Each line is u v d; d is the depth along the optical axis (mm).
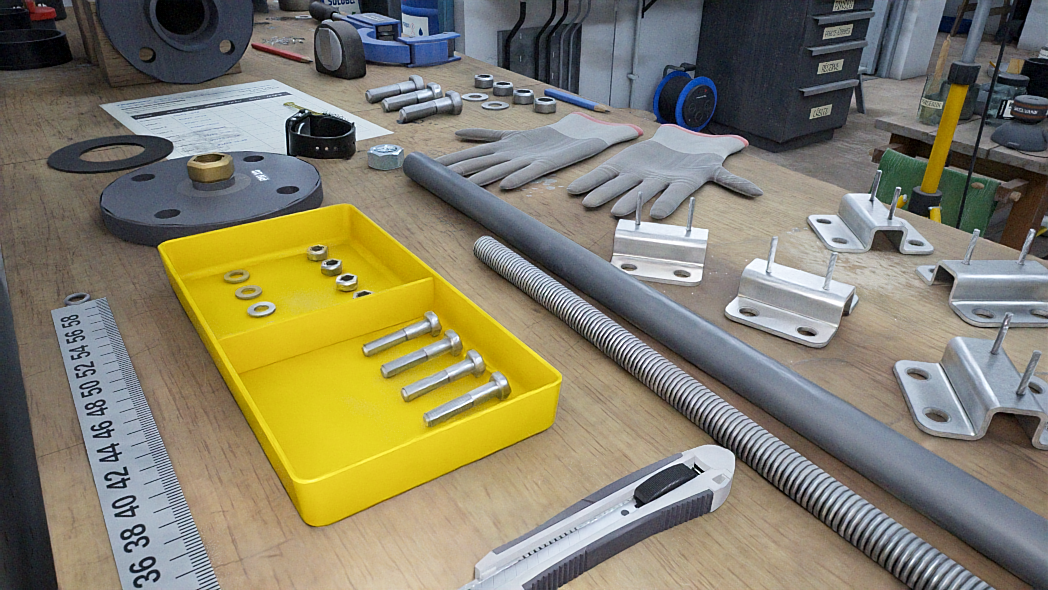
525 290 468
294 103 858
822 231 562
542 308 462
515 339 375
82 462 335
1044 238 2300
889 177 2038
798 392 352
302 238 518
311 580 281
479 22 2922
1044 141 1853
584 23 3209
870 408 379
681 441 354
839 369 409
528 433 349
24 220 565
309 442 345
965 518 292
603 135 738
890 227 527
